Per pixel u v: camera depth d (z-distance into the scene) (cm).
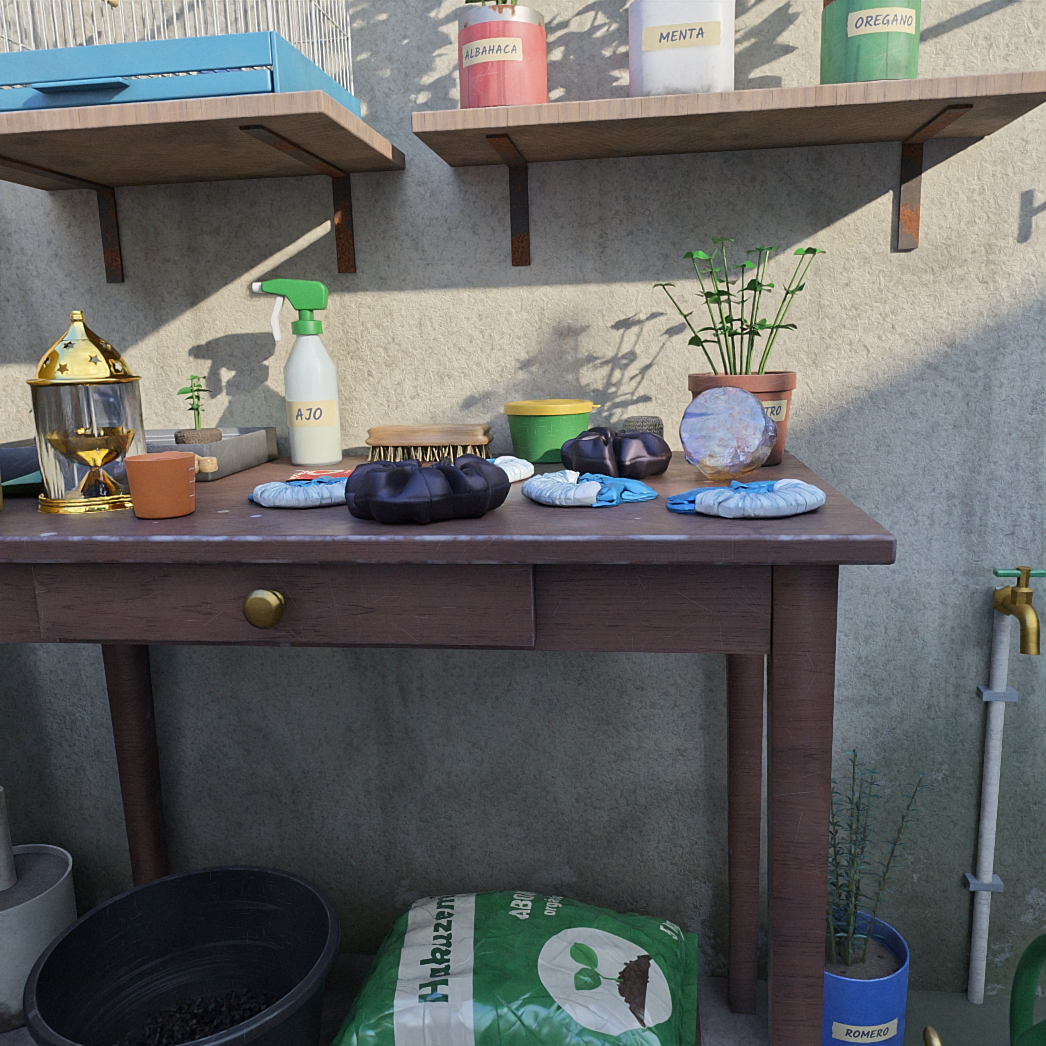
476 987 110.9
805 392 120.1
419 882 141.8
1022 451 117.9
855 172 114.3
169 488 83.1
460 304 124.0
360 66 119.8
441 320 124.7
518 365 124.5
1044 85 91.2
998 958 131.4
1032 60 109.3
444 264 123.2
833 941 118.1
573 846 137.1
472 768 136.9
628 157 117.5
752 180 116.0
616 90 116.2
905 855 130.4
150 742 136.9
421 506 75.9
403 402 127.6
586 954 114.7
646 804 134.2
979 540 120.7
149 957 130.9
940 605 123.0
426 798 138.9
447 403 126.8
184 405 132.1
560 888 138.7
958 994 132.9
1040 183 111.7
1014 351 115.7
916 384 118.1
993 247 113.8
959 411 118.0
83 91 95.0
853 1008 112.7
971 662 123.9
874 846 130.7
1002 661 121.1
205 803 144.3
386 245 123.8
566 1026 106.7
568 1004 108.0
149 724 136.6
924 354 117.2
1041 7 108.1
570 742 134.0
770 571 73.7
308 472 109.0
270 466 119.6
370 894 143.4
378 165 117.5
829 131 105.9
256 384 130.0
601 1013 107.4
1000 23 109.0
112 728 143.9
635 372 122.6
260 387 130.0
